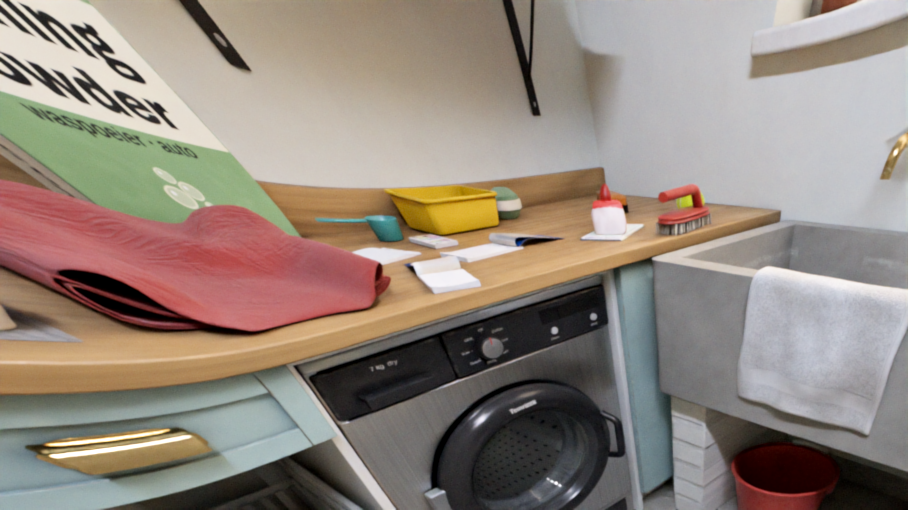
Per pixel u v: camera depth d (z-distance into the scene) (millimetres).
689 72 1221
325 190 1078
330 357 735
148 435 622
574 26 1333
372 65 1106
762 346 946
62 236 712
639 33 1257
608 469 1394
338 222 1024
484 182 1268
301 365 713
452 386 911
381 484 912
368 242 1061
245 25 1020
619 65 1313
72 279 629
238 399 657
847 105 1077
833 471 1399
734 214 1223
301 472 1066
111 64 855
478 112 1230
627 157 1422
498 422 971
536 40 1281
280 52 1040
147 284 629
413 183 1186
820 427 1002
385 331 723
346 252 746
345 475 936
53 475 619
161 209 883
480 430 954
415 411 884
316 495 1138
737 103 1187
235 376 644
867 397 886
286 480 1201
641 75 1289
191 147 888
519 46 1255
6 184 759
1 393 560
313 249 770
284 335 658
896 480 1598
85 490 629
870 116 1064
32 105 834
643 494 1668
